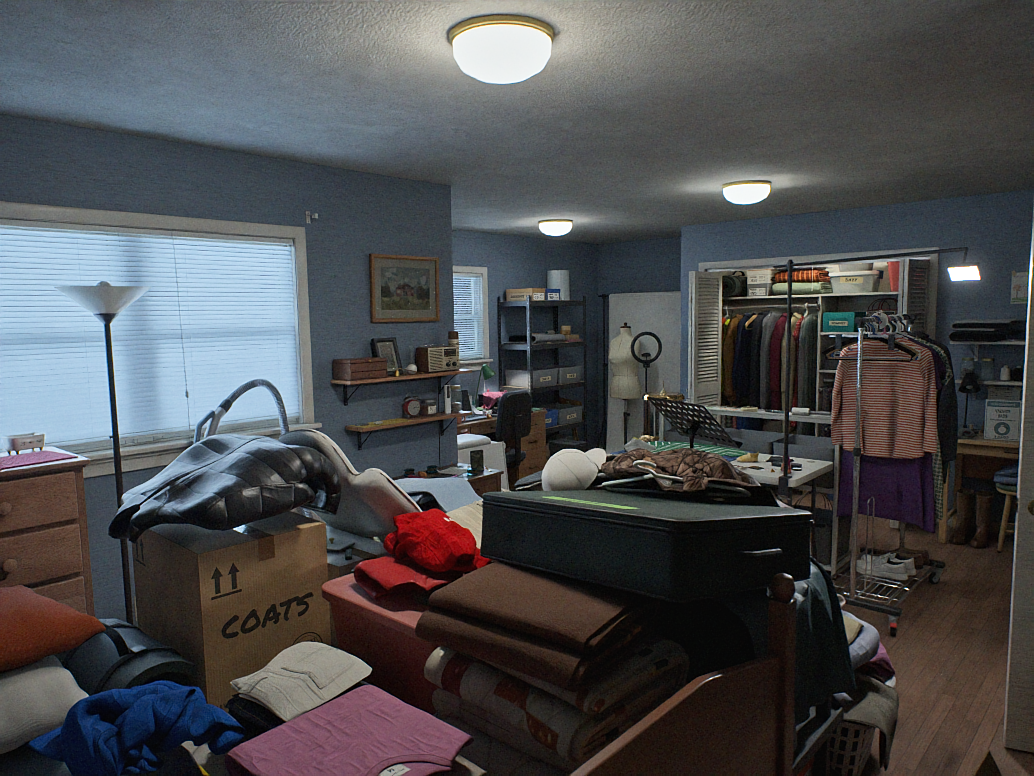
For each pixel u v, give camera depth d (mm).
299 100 2686
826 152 3739
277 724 1663
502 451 5191
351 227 3983
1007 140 3542
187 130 3080
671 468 2138
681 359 6957
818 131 3295
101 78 2404
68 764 1362
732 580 1563
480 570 1781
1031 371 2579
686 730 1287
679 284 7787
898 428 3969
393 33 2067
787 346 3905
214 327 3463
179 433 3406
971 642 3622
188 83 2471
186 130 3080
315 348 3862
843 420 4173
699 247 6728
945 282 5430
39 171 2893
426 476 4279
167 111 2796
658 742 1216
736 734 1444
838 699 2361
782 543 1704
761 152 3711
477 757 1592
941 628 3786
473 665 1635
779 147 3605
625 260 8211
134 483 3227
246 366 3592
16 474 2476
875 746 2776
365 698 1571
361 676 1806
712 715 1360
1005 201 5139
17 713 1578
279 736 1451
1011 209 5119
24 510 2516
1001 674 3302
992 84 2644
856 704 2458
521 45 1989
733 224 6489
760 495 1943
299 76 2420
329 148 3453
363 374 3881
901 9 1965
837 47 2242
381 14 1936
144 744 1403
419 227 4335
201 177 3366
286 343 3761
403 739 1420
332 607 2105
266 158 3596
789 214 6140
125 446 3231
